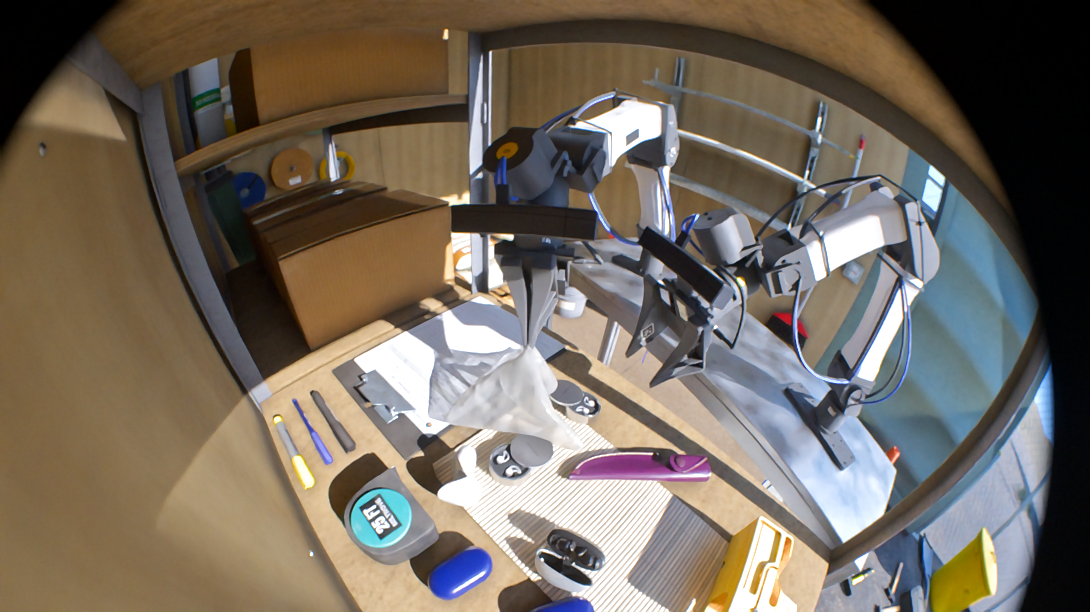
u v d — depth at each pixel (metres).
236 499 0.196
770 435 0.433
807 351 1.438
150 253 0.177
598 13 0.172
